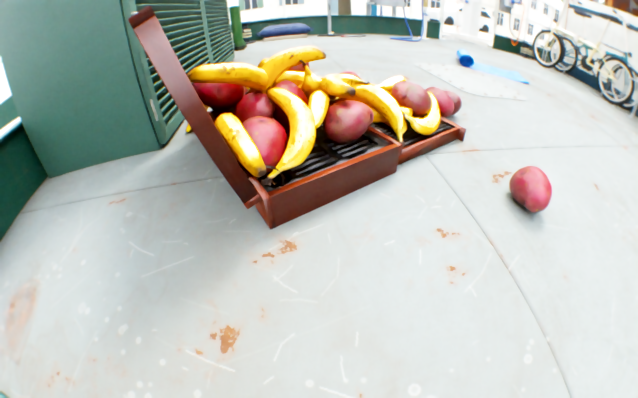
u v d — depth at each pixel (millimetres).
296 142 326
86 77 385
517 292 242
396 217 353
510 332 207
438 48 1752
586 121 728
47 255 293
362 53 1351
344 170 359
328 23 2120
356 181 387
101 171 500
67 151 479
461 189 393
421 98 453
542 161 459
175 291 269
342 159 377
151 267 294
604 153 509
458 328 223
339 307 256
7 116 1202
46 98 371
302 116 336
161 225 355
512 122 620
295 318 248
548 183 303
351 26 2345
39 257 287
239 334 233
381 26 2368
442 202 371
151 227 352
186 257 309
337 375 201
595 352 148
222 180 436
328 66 1072
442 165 447
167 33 519
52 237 328
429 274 279
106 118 462
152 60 161
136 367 190
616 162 469
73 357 177
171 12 524
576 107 880
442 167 442
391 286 271
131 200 405
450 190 392
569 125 657
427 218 348
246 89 444
